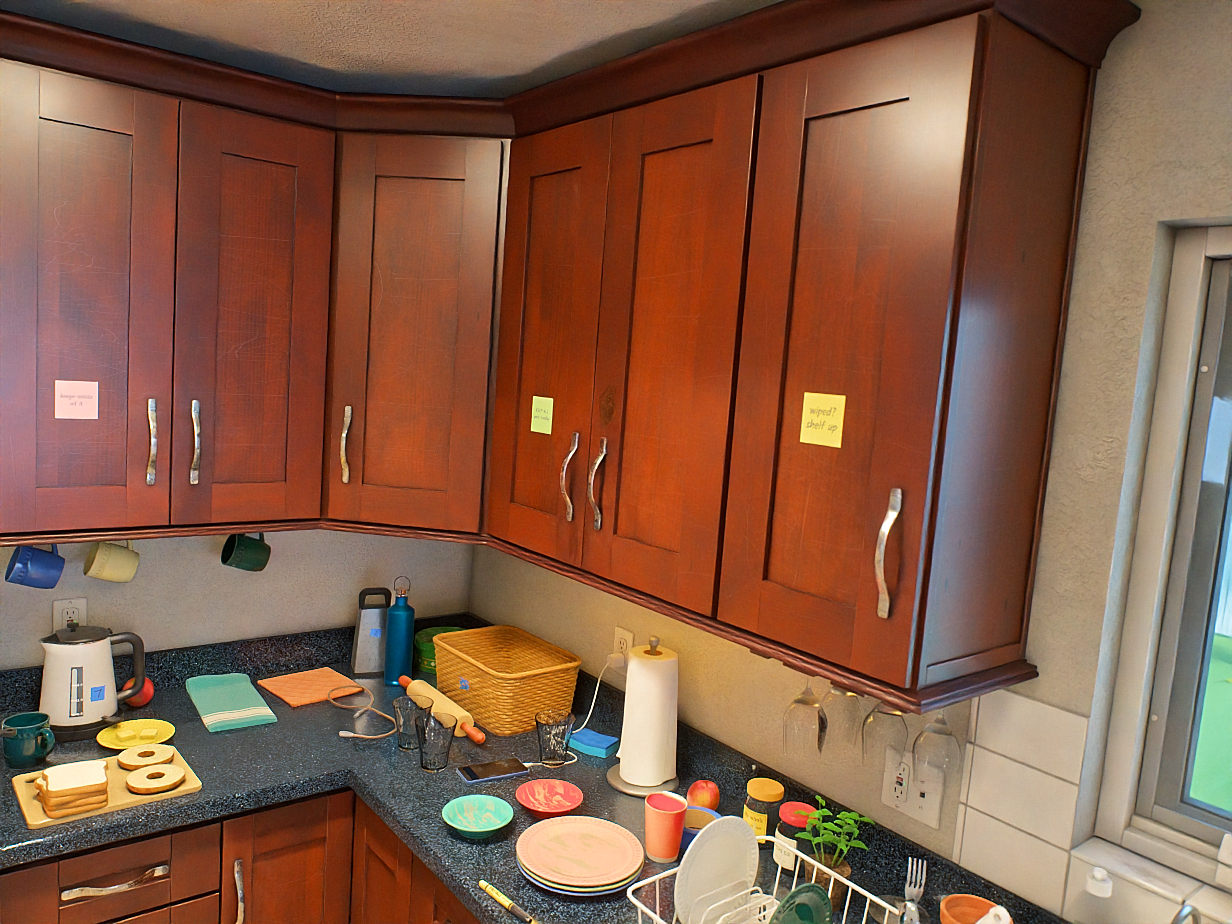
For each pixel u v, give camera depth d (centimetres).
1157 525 135.4
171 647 231.0
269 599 245.1
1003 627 139.9
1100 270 134.8
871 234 129.5
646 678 190.8
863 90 129.1
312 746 203.4
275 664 246.5
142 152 183.9
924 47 121.3
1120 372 132.8
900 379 124.8
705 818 179.0
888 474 126.5
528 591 258.1
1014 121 123.4
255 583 242.2
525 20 166.8
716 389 152.8
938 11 121.4
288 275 206.2
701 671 202.9
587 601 236.1
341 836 197.6
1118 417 133.1
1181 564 135.5
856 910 155.3
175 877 176.4
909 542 124.0
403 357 211.8
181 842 176.3
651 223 167.0
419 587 273.0
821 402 136.7
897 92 124.7
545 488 195.1
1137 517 137.6
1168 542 135.7
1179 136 126.2
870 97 128.2
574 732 220.7
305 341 209.6
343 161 208.0
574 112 185.9
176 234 190.4
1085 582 137.0
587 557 181.8
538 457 197.1
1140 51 130.1
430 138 205.0
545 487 195.0
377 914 191.9
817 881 153.2
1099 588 135.4
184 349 193.7
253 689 232.5
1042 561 142.2
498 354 207.8
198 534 200.1
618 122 172.7
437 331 210.2
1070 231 136.4
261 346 204.6
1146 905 129.8
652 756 192.6
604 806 185.7
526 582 258.9
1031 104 125.5
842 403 133.6
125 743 196.1
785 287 140.8
